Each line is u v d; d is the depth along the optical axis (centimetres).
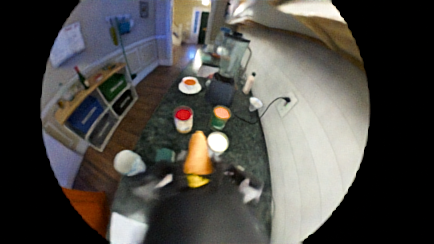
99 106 86.7
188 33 489.4
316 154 17.0
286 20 21.0
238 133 47.6
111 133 110.6
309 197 12.6
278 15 20.4
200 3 353.1
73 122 60.6
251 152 41.2
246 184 8.1
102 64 97.6
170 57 257.7
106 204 49.0
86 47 58.3
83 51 58.5
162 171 10.9
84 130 65.1
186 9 382.0
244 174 9.4
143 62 201.9
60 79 37.1
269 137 43.7
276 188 27.1
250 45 90.8
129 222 14.5
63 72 39.2
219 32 194.0
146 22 154.2
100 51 85.5
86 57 66.4
